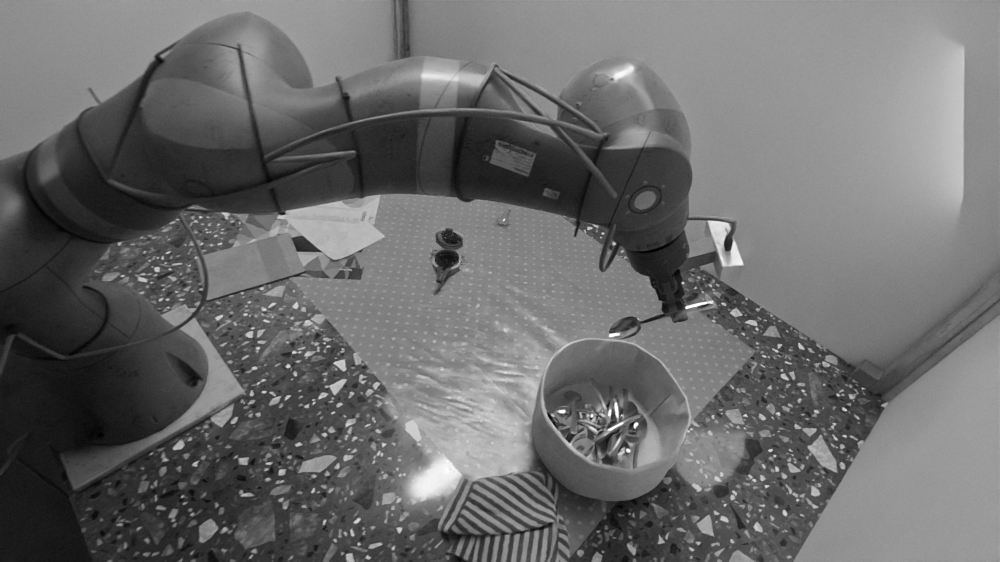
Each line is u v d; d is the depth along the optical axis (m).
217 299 1.104
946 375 0.851
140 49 1.279
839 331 1.103
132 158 0.524
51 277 0.642
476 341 1.080
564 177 0.468
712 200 1.183
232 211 0.475
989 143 0.789
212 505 0.818
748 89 1.013
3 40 1.102
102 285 0.810
